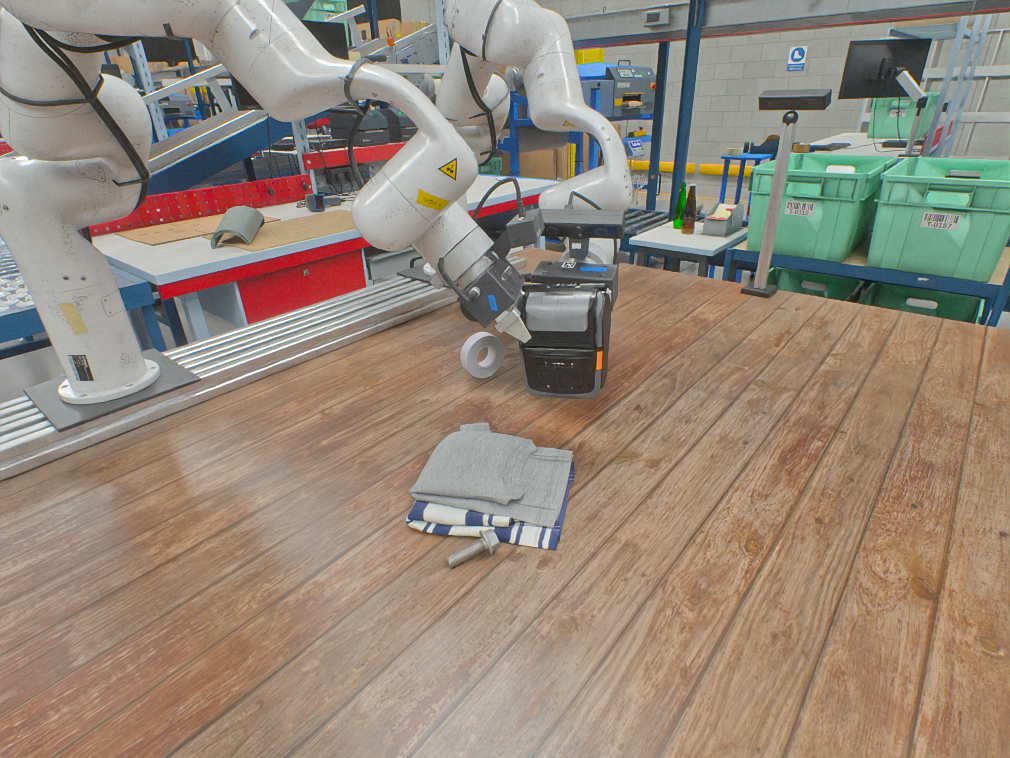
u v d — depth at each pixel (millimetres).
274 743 394
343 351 1002
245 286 1794
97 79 618
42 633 483
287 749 390
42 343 2653
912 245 1891
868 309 1103
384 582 522
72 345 735
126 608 504
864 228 2235
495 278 617
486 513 587
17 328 1354
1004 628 457
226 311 1880
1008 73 4383
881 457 669
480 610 490
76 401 756
